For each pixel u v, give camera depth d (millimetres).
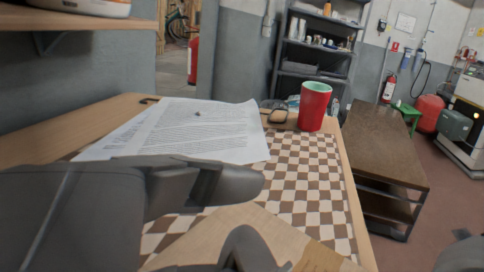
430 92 2962
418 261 947
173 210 79
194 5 3683
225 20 1302
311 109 424
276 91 2245
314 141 408
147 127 306
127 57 393
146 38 433
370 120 1628
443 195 1500
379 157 1111
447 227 1201
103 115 306
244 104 499
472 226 1254
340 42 2333
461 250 89
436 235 1124
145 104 370
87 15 236
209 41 1274
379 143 1275
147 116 335
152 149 267
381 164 1048
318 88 485
